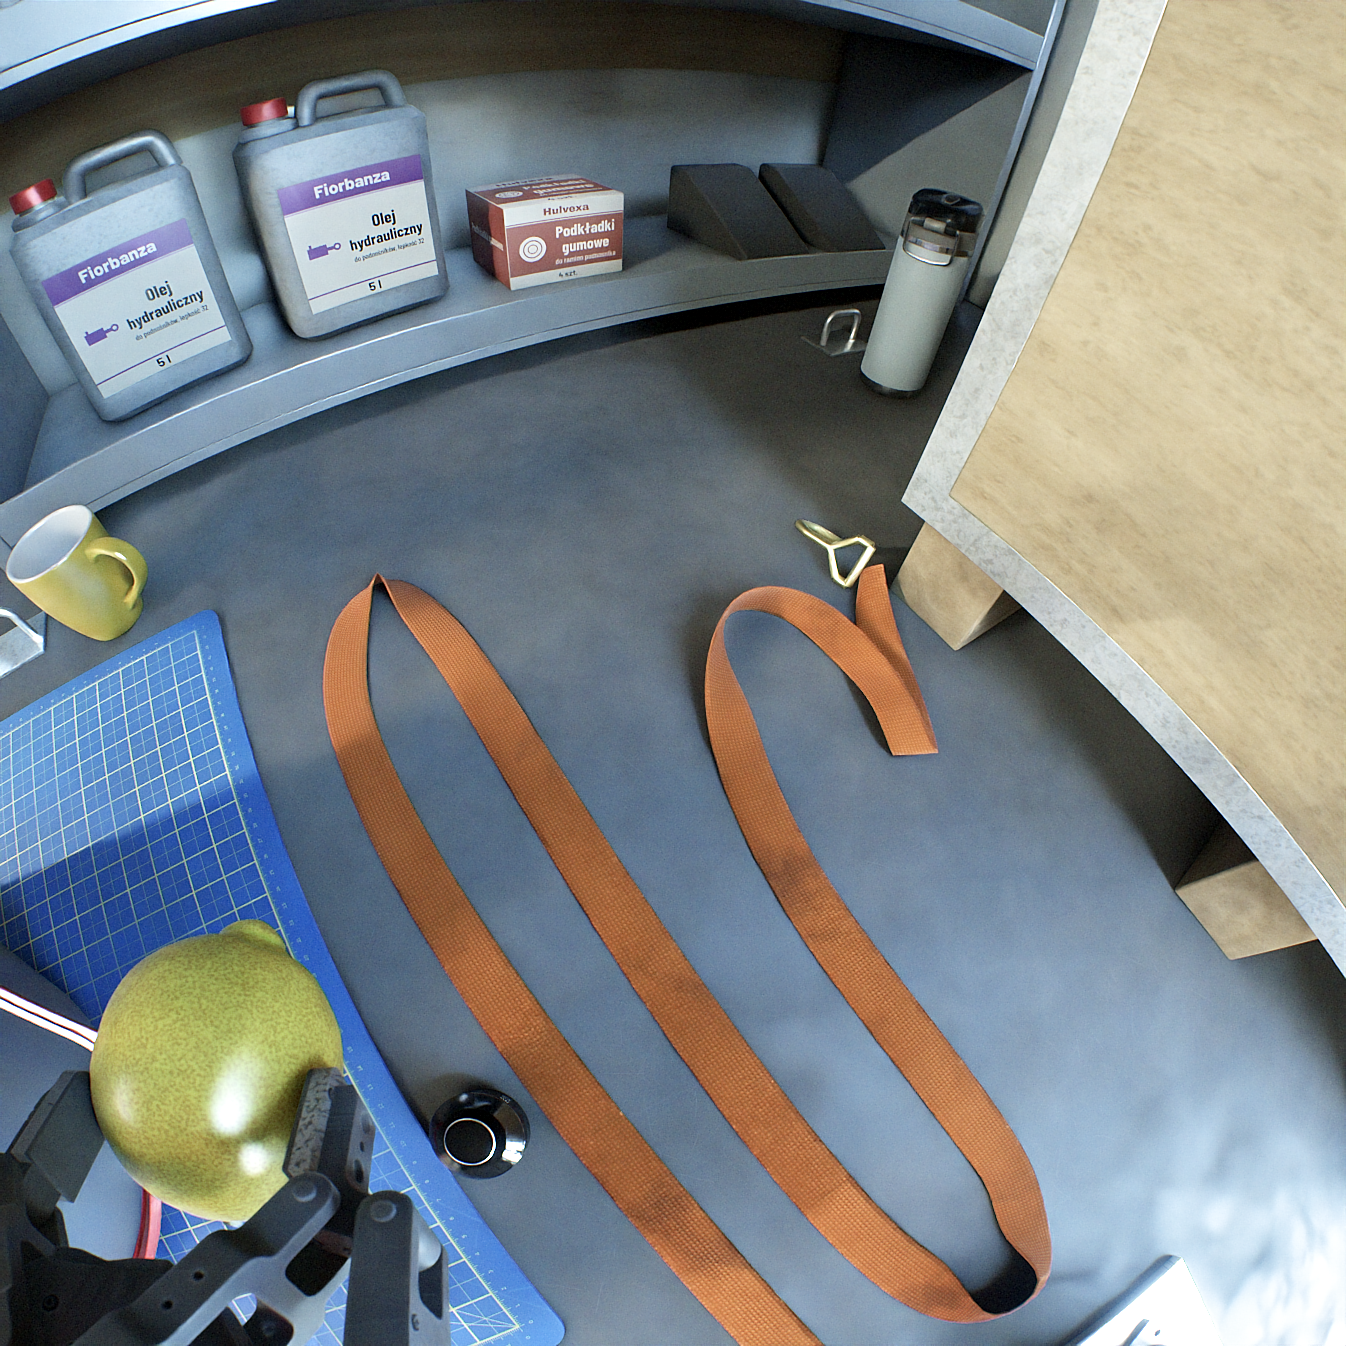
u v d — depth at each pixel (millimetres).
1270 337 179
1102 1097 289
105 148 298
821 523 541
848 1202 259
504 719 412
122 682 398
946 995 329
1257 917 306
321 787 374
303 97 373
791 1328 215
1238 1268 204
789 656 458
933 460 388
